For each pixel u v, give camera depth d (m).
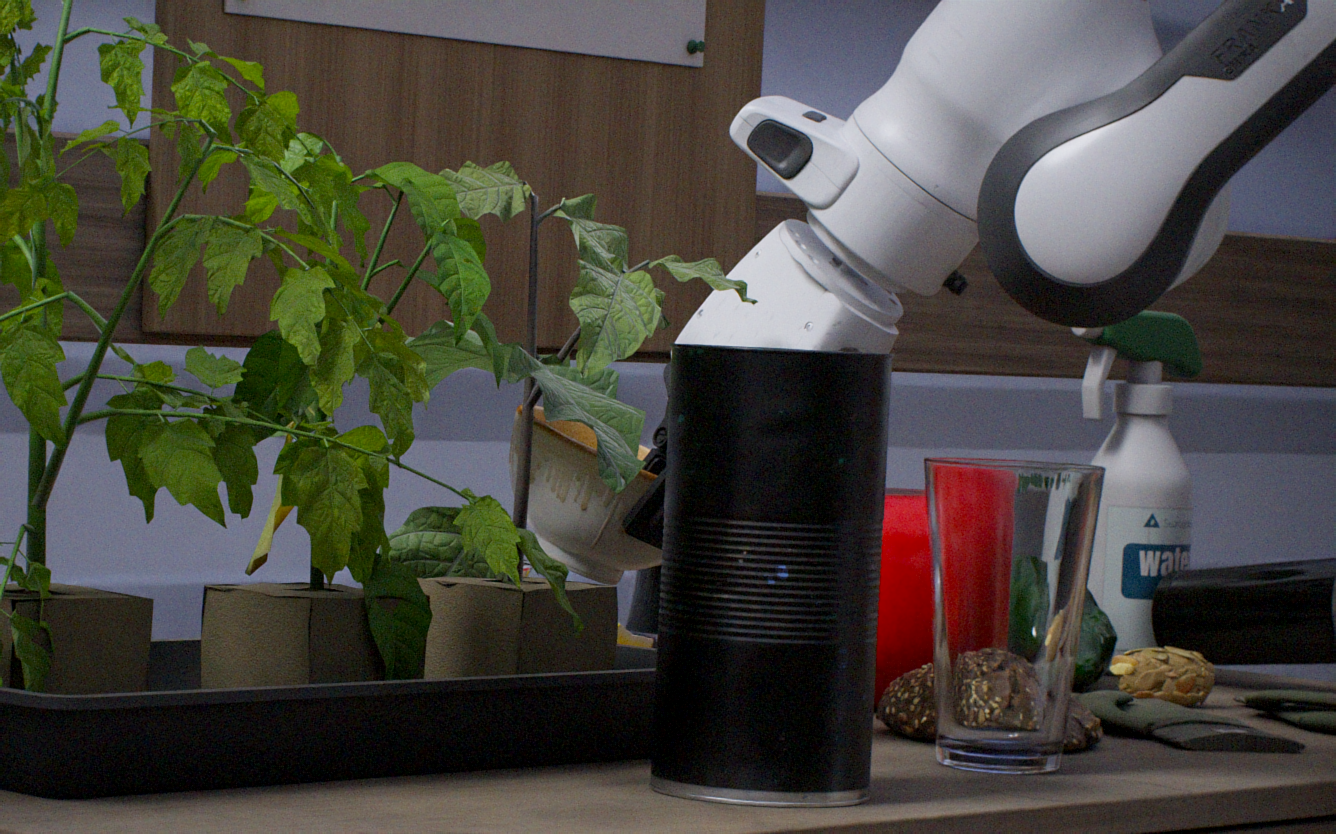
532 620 1.881
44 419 1.637
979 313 2.689
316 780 1.716
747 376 1.698
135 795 1.641
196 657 1.887
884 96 1.892
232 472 1.706
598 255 1.860
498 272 2.343
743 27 2.481
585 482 1.980
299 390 1.748
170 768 1.647
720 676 1.708
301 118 2.225
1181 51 1.756
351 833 1.555
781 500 1.698
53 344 1.632
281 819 1.587
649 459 1.977
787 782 1.705
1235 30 1.748
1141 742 2.058
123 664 1.705
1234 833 1.874
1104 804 1.793
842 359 1.700
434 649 1.911
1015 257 1.780
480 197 1.896
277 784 1.700
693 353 1.717
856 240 1.885
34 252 1.699
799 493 1.698
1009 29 1.845
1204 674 2.260
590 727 1.830
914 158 1.870
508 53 2.336
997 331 2.704
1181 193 1.756
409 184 1.780
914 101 1.873
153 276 1.580
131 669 1.709
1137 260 1.761
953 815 1.716
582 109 2.384
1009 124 1.858
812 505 1.699
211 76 1.695
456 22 2.302
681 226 2.453
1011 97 1.852
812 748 1.707
